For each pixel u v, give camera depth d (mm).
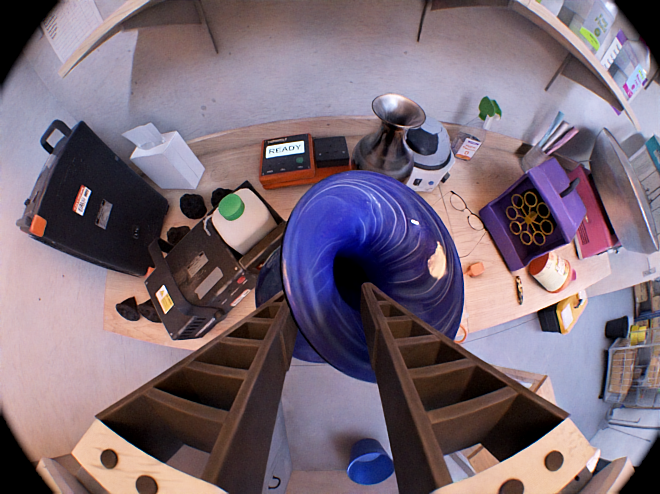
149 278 342
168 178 493
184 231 445
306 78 419
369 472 840
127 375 456
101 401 282
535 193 387
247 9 215
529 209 398
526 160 564
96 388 287
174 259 356
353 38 318
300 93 462
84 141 182
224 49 295
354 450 919
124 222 343
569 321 938
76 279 325
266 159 502
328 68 396
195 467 314
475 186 557
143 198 407
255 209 349
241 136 554
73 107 190
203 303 332
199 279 345
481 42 268
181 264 353
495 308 447
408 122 260
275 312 78
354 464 902
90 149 205
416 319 65
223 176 561
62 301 253
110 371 381
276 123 534
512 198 441
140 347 576
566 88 270
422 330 60
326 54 357
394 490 666
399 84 441
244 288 409
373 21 273
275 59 354
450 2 160
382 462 890
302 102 492
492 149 616
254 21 248
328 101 496
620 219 245
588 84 154
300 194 538
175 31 201
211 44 265
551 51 188
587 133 389
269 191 542
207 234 371
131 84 267
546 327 1144
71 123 220
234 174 562
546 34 150
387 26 283
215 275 347
